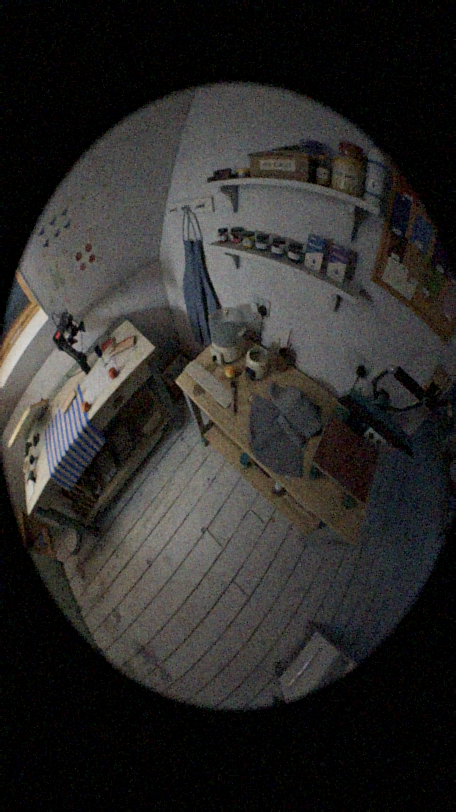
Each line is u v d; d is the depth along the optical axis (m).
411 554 0.874
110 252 0.953
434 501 1.029
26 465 0.673
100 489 1.232
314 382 1.034
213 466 1.612
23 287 0.454
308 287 0.774
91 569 1.044
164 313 1.907
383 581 0.864
